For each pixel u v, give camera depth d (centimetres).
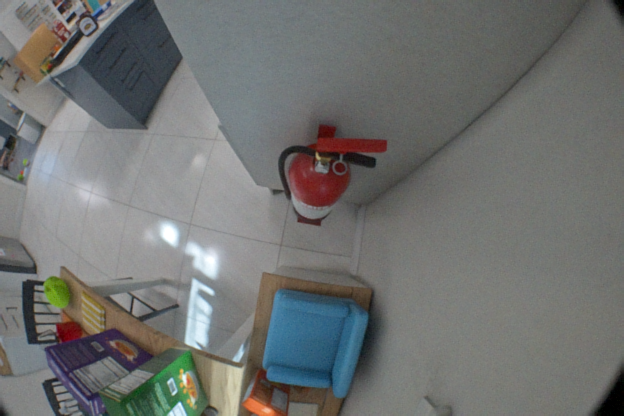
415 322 41.1
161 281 111.3
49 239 118.4
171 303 111.4
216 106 47.5
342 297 72.8
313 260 119.5
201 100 149.8
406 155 53.7
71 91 84.0
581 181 8.9
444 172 43.8
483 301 23.0
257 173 94.3
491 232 25.6
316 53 28.9
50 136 154.2
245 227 124.5
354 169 70.5
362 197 100.3
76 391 11.8
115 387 16.9
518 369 10.2
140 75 113.1
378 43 24.4
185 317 109.4
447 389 20.7
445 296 33.7
